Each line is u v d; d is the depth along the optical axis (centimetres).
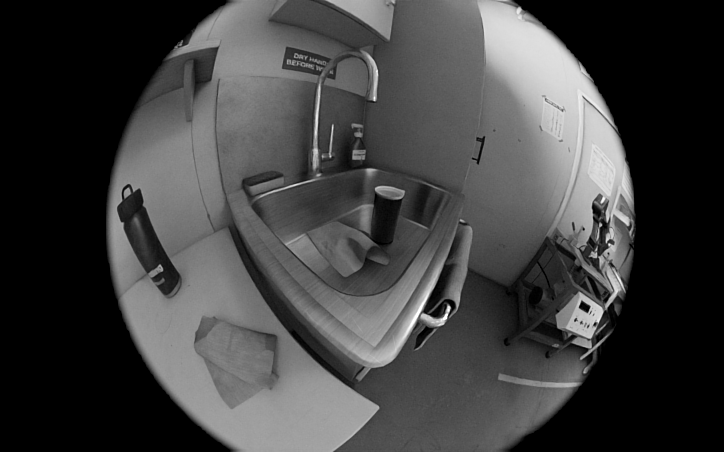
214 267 20.0
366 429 29.3
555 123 39.8
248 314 15.6
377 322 11.3
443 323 15.9
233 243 26.5
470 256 127.0
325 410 7.9
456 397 41.1
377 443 21.3
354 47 32.5
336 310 11.8
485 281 118.1
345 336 9.8
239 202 25.8
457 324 84.3
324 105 40.1
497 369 49.0
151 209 10.1
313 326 10.7
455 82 32.2
